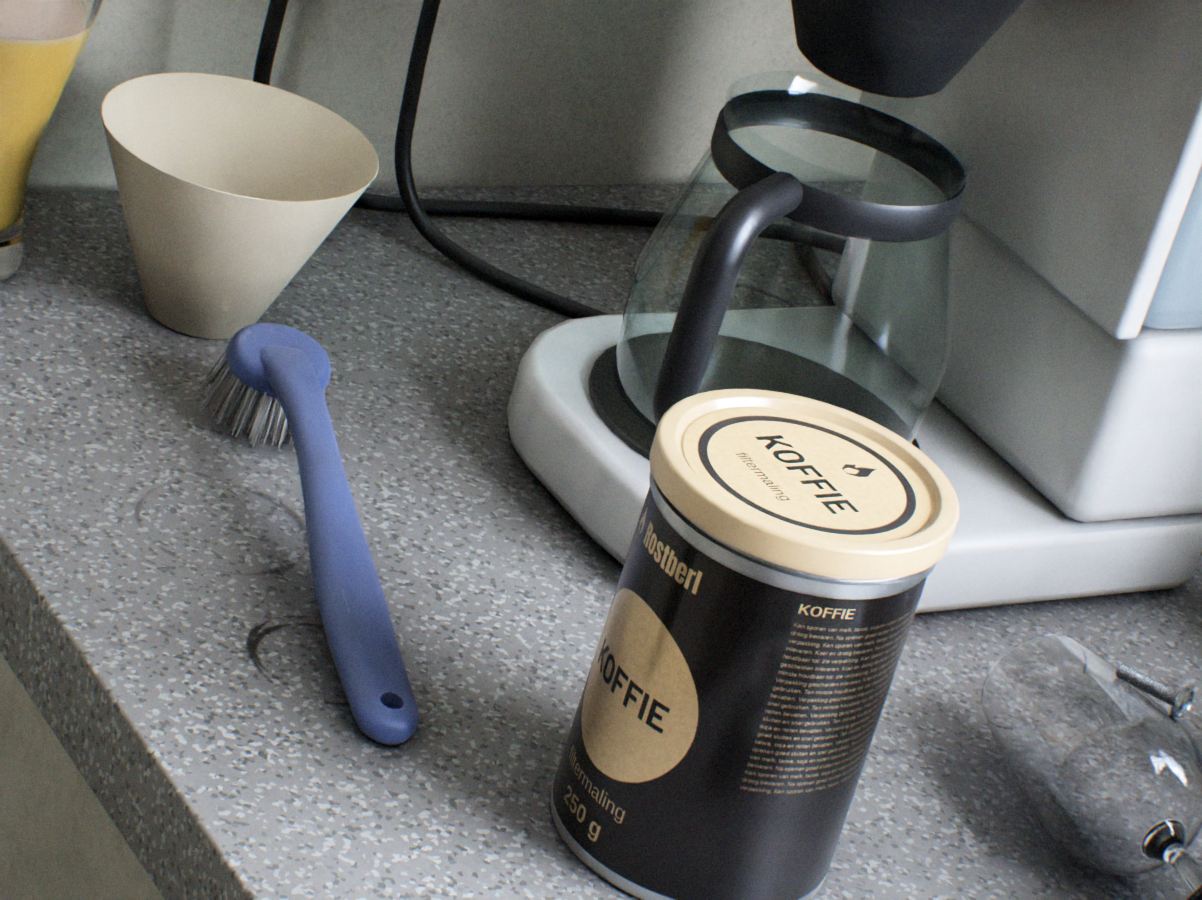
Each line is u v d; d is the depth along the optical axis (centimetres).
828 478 117.9
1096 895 127.6
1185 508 146.2
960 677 138.9
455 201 164.5
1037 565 143.2
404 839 120.0
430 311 155.5
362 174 148.0
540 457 142.8
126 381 143.2
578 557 139.7
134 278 151.3
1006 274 145.9
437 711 127.5
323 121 150.6
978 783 132.3
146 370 144.4
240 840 117.6
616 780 119.4
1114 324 138.5
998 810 131.0
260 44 152.6
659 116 174.5
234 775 120.8
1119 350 140.4
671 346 133.4
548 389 143.1
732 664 115.8
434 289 157.5
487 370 151.9
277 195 151.2
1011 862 128.1
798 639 115.2
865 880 124.7
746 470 117.0
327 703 126.2
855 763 119.9
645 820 119.0
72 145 158.3
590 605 136.7
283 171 151.2
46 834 137.7
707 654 116.0
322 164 150.3
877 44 133.1
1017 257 145.4
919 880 125.6
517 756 126.2
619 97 172.6
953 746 134.2
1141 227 136.9
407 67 165.3
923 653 139.8
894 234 135.8
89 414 140.1
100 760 124.1
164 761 120.5
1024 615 144.6
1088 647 143.6
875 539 115.0
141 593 129.5
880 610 115.8
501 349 154.0
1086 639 144.1
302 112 151.0
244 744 122.6
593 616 136.0
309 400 137.2
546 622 134.8
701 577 115.3
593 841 120.6
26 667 129.0
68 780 135.9
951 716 136.1
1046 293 143.9
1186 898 128.9
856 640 115.9
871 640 116.3
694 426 118.9
